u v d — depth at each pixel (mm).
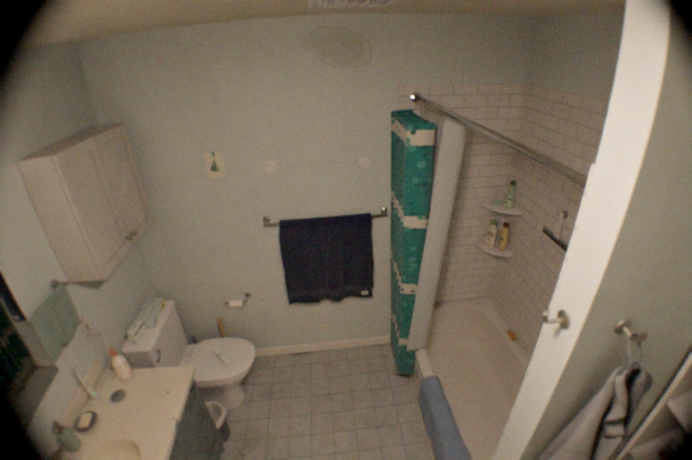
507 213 2207
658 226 568
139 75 1733
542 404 820
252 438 2185
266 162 2054
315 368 2700
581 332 680
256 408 2389
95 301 1701
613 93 536
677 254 611
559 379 754
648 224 562
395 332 2459
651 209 547
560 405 815
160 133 1896
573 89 1602
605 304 648
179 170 2014
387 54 1841
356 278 2433
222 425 2089
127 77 1727
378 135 2054
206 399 2278
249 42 1733
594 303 641
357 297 2641
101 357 1690
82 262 1463
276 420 2305
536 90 1896
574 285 688
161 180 2029
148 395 1547
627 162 526
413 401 2410
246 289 2487
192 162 2001
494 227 2361
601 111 1429
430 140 1635
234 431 2228
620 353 743
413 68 1891
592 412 722
